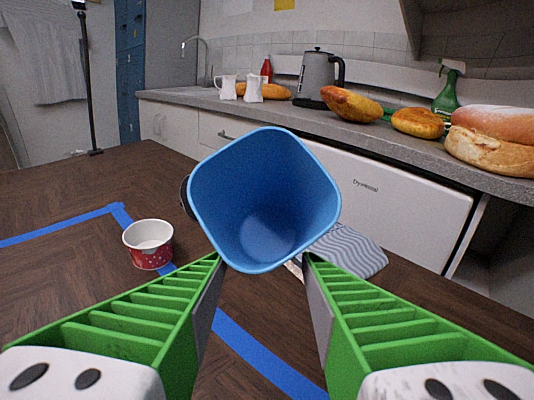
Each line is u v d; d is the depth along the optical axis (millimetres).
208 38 1691
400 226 612
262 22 1323
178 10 1553
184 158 918
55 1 1485
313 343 307
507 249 668
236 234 206
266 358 285
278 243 212
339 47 1061
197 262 119
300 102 946
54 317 289
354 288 95
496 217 779
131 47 1656
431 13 750
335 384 61
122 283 373
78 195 620
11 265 363
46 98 1653
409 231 596
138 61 1604
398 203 602
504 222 762
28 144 1727
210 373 260
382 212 641
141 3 1388
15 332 265
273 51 1331
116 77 2049
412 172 577
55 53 1588
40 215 513
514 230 680
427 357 53
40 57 1536
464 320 322
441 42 754
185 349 64
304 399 235
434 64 798
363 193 668
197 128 1168
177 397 53
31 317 284
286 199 197
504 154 402
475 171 434
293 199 186
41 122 1746
